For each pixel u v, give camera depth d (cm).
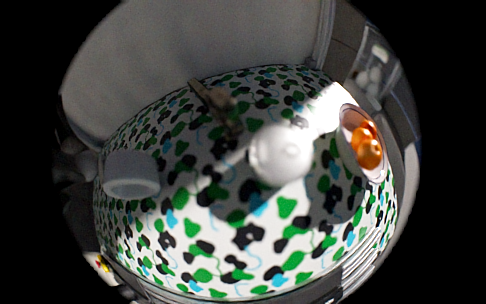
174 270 9.1
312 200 12.6
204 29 16.0
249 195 14.6
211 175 16.6
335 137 15.7
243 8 11.6
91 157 5.9
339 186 12.3
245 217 13.3
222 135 19.5
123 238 11.2
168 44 16.1
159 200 15.6
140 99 27.2
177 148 19.8
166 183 16.9
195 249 11.5
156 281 6.5
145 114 28.4
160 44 15.2
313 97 21.1
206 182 16.2
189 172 17.3
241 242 11.7
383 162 7.5
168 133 22.0
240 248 11.2
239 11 12.5
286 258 9.3
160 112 26.5
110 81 14.3
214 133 20.0
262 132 12.9
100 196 17.2
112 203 15.8
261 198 14.2
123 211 14.8
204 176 16.7
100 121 21.8
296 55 26.1
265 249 10.7
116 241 10.2
